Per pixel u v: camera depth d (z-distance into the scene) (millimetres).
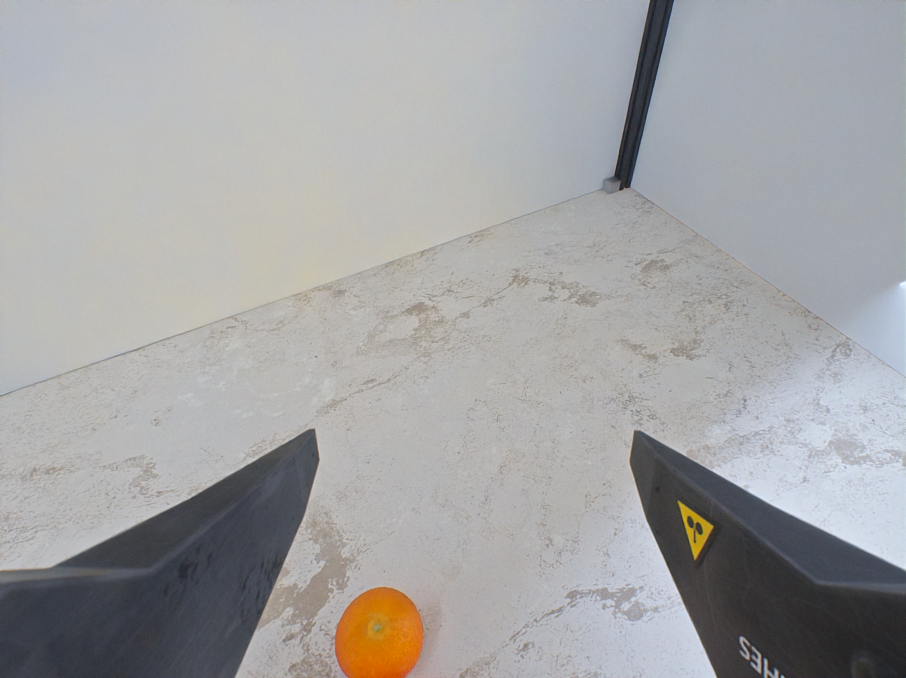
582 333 535
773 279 557
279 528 105
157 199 473
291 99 463
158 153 446
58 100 391
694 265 595
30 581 53
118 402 523
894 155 407
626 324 539
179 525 81
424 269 633
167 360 560
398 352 539
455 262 637
